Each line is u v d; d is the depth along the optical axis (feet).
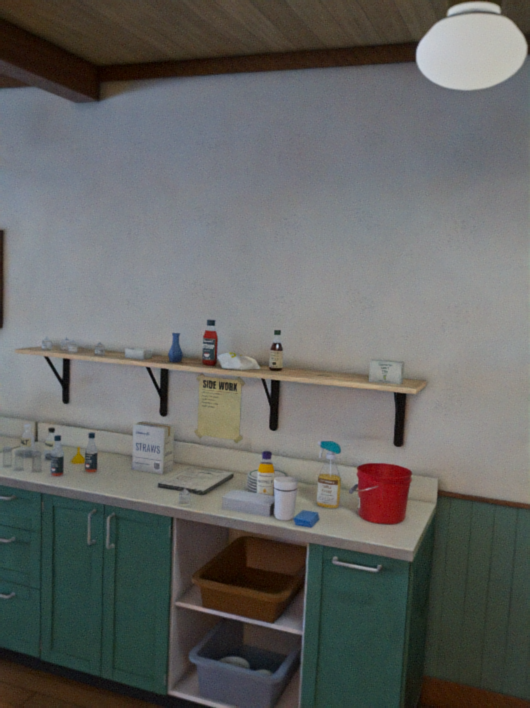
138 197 10.935
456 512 9.576
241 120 10.209
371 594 8.152
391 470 9.113
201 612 10.054
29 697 9.675
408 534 8.304
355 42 9.282
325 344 10.047
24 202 11.725
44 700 9.622
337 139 9.724
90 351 11.130
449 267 9.332
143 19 8.794
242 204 10.318
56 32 9.435
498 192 9.029
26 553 9.958
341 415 10.054
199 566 9.860
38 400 11.980
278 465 10.316
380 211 9.597
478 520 9.479
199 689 9.224
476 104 9.032
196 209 10.594
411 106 9.327
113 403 11.437
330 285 9.944
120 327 11.261
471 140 9.092
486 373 9.280
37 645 10.003
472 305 9.268
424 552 8.781
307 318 10.110
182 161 10.608
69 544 9.669
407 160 9.407
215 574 9.501
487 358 9.259
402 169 9.441
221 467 10.659
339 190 9.777
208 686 9.148
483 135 9.034
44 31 9.417
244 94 10.158
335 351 10.002
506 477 9.304
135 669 9.453
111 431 11.498
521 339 9.085
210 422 10.816
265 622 8.795
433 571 9.763
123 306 11.207
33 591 9.943
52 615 9.886
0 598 10.207
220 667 8.897
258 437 10.554
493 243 9.106
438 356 9.486
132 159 10.915
